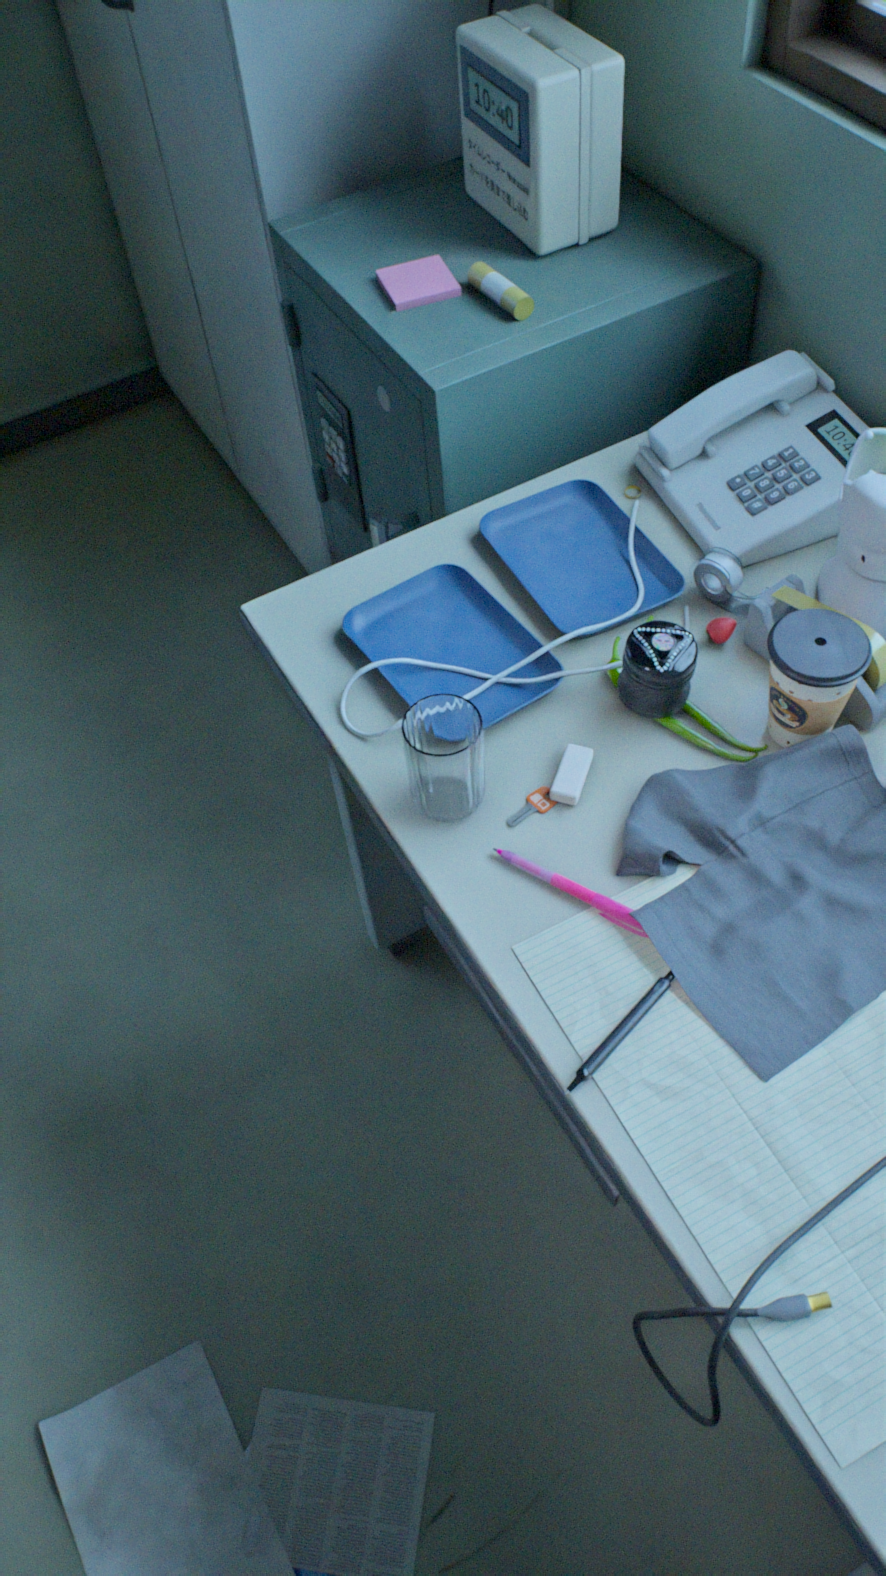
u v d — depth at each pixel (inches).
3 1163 64.16
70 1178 63.45
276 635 46.69
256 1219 61.57
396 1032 67.31
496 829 40.64
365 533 66.25
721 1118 34.16
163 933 72.10
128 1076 66.74
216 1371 57.29
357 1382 56.62
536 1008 36.63
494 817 40.93
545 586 47.22
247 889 73.58
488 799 41.40
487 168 54.59
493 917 38.62
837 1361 30.15
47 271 92.08
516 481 54.91
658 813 40.11
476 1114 64.18
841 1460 28.81
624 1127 34.24
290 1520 53.23
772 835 39.24
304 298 58.03
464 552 48.78
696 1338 56.80
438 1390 56.19
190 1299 59.38
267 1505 53.65
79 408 101.24
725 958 36.97
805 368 48.28
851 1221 32.20
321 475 68.35
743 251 54.27
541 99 48.43
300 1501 53.67
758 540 46.45
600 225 54.23
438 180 59.25
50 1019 69.15
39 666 85.95
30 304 93.20
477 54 50.91
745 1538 51.72
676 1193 32.98
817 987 36.26
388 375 52.70
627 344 52.45
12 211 87.66
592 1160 36.66
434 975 69.28
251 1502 53.74
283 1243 60.76
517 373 50.47
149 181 78.25
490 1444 54.67
